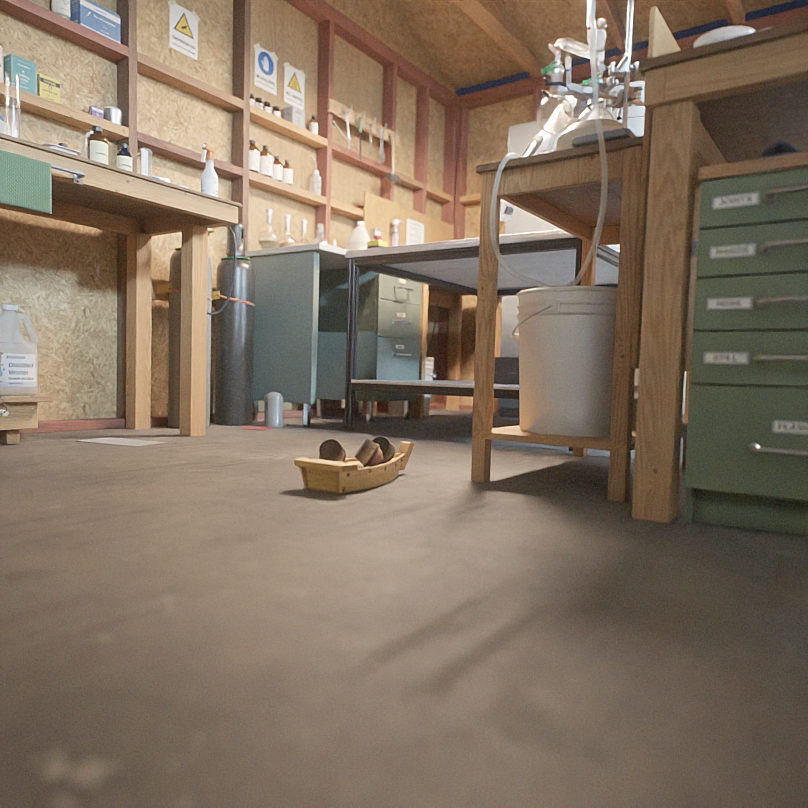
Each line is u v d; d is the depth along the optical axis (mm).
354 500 1400
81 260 2712
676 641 706
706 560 1024
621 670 631
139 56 2781
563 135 1757
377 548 1030
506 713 545
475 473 1691
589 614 775
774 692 600
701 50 1199
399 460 1713
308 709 541
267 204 3513
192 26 3084
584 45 4314
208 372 2901
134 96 2771
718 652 682
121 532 1085
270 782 446
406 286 3610
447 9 4238
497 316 4635
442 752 487
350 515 1256
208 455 2029
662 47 1460
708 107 1425
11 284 2501
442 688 583
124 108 2773
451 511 1320
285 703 550
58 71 2605
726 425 1225
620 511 1373
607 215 2064
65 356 2679
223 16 3224
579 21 4134
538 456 2250
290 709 541
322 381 3653
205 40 3147
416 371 3735
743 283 1203
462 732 514
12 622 705
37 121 2549
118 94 2794
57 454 1959
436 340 4954
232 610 753
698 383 1252
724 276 1231
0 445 2126
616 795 445
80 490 1426
